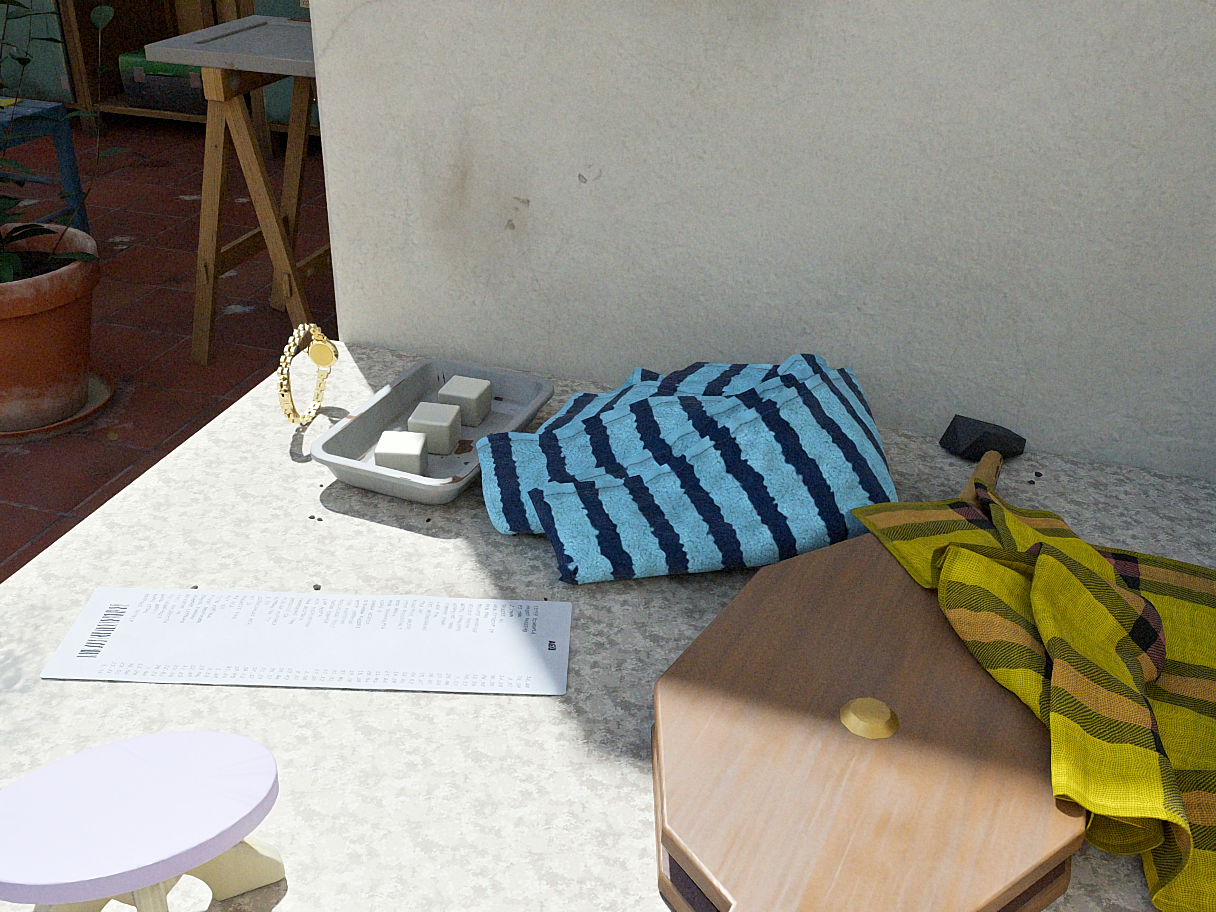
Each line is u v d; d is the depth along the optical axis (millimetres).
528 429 746
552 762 491
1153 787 433
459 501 668
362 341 855
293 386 789
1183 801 476
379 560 615
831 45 669
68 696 518
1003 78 651
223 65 2272
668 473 629
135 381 2582
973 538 582
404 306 831
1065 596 522
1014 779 443
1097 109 645
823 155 699
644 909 428
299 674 533
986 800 434
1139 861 455
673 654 555
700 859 406
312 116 3965
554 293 792
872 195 701
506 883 436
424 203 789
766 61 683
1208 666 555
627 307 782
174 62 2299
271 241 2450
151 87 4138
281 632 559
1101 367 710
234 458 703
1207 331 683
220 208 2457
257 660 541
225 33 2435
